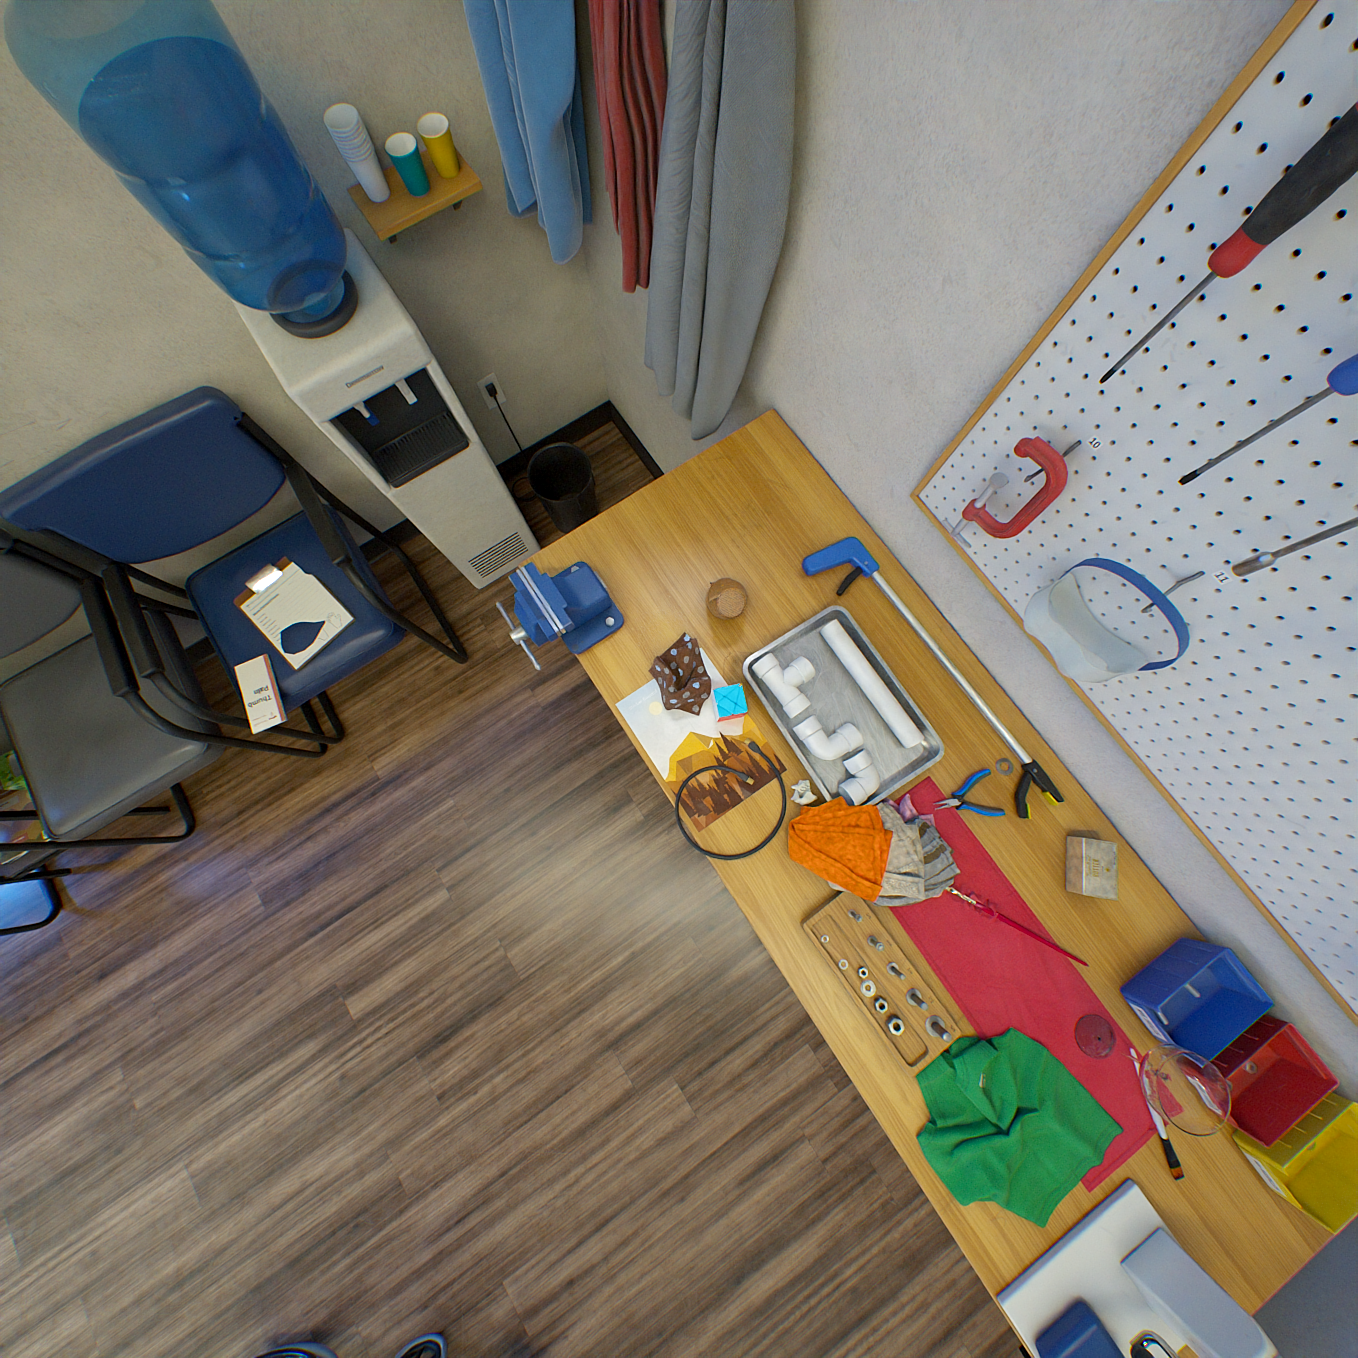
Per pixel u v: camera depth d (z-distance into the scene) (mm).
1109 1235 762
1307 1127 750
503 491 1539
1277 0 334
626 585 991
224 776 1801
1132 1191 773
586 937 1686
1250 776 615
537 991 1655
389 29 904
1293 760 564
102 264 939
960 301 619
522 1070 1610
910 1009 820
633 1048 1620
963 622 940
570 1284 1498
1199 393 459
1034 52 444
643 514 1021
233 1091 1605
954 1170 791
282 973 1672
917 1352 1460
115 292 978
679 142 663
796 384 968
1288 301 385
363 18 878
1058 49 431
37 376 1012
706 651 963
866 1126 1572
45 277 913
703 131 635
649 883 1718
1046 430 593
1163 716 670
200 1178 1559
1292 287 380
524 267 1379
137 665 1197
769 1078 1600
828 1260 1505
